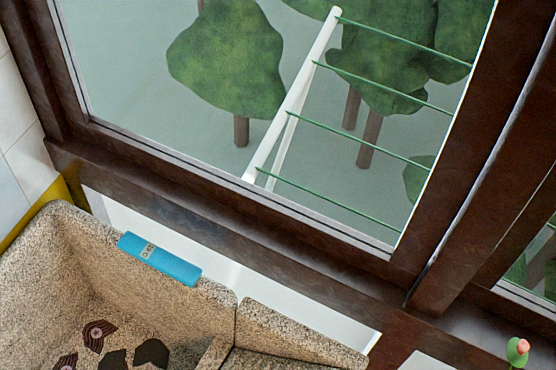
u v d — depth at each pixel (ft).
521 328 1.918
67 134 2.927
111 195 2.986
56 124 2.823
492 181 1.359
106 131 2.723
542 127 1.124
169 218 2.761
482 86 1.233
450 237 1.642
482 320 1.984
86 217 3.084
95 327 3.911
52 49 2.402
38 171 3.068
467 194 1.535
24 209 3.095
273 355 2.775
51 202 3.198
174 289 2.889
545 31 1.001
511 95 1.188
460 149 1.432
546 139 1.137
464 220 1.543
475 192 1.448
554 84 1.022
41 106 2.769
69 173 3.113
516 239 1.620
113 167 2.788
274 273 2.524
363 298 2.198
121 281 3.372
